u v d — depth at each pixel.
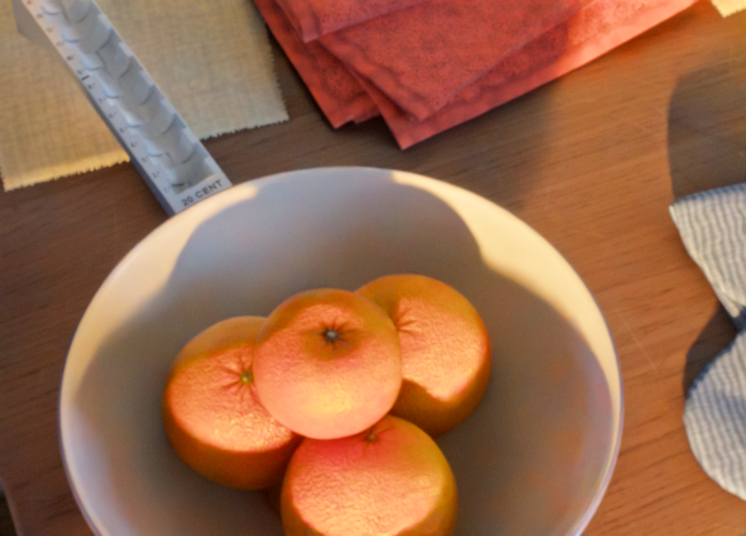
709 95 0.899
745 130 0.884
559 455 0.719
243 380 0.693
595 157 0.875
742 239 0.822
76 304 0.827
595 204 0.857
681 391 0.790
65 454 0.679
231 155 0.882
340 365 0.652
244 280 0.778
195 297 0.768
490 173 0.871
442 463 0.685
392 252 0.782
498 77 0.896
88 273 0.838
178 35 0.933
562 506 0.695
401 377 0.684
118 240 0.850
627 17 0.916
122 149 0.885
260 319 0.721
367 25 0.902
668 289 0.825
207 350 0.703
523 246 0.746
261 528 0.731
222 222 0.763
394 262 0.782
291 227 0.778
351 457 0.668
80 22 0.899
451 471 0.694
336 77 0.897
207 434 0.694
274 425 0.692
